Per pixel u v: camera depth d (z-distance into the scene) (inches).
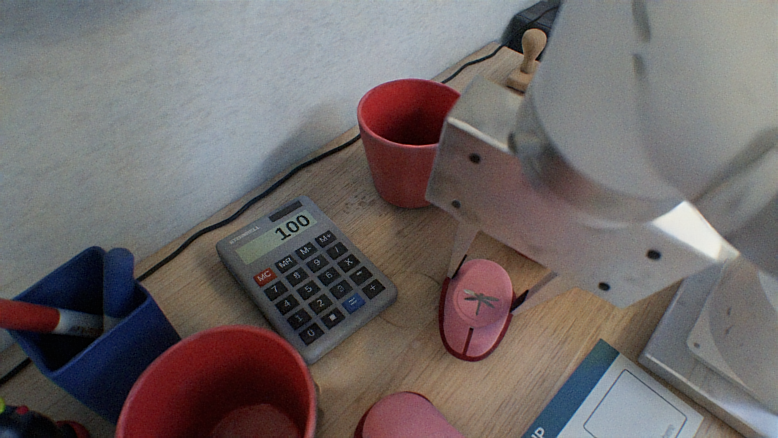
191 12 13.38
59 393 13.35
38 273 13.97
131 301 11.66
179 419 11.35
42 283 11.63
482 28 26.83
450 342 14.57
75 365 10.37
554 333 15.43
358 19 18.82
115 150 13.86
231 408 12.95
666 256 7.96
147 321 11.66
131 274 11.22
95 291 13.13
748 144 4.06
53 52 11.20
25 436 10.28
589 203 6.58
